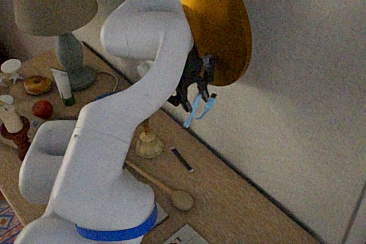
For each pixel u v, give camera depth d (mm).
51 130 900
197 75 847
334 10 686
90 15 1285
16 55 2927
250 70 939
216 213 1109
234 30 785
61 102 1445
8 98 1381
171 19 632
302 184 1000
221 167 1210
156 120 1356
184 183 1181
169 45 620
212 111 1164
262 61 892
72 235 651
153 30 633
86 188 585
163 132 1318
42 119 1339
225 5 769
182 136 1301
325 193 947
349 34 687
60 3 1207
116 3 1300
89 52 1629
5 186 1217
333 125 820
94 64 1576
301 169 973
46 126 908
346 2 661
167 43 619
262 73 911
